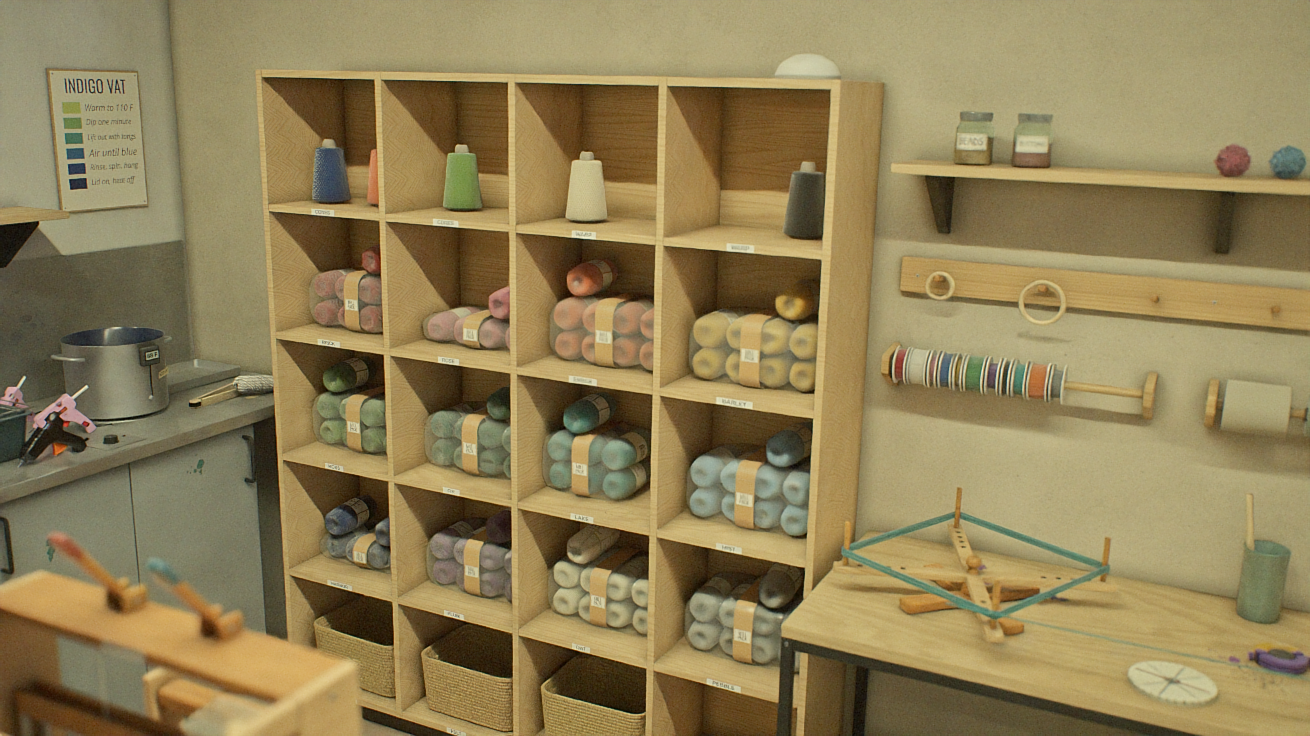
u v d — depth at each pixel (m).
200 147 3.625
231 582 3.323
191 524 3.165
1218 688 2.138
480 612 3.115
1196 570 2.556
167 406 3.301
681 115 2.621
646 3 2.866
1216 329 2.441
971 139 2.448
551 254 2.944
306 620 3.457
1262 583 2.389
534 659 3.121
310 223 3.268
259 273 3.620
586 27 2.952
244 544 3.350
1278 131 2.319
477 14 3.086
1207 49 2.346
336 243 3.372
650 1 2.860
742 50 2.781
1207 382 2.470
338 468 3.197
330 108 3.283
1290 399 2.305
